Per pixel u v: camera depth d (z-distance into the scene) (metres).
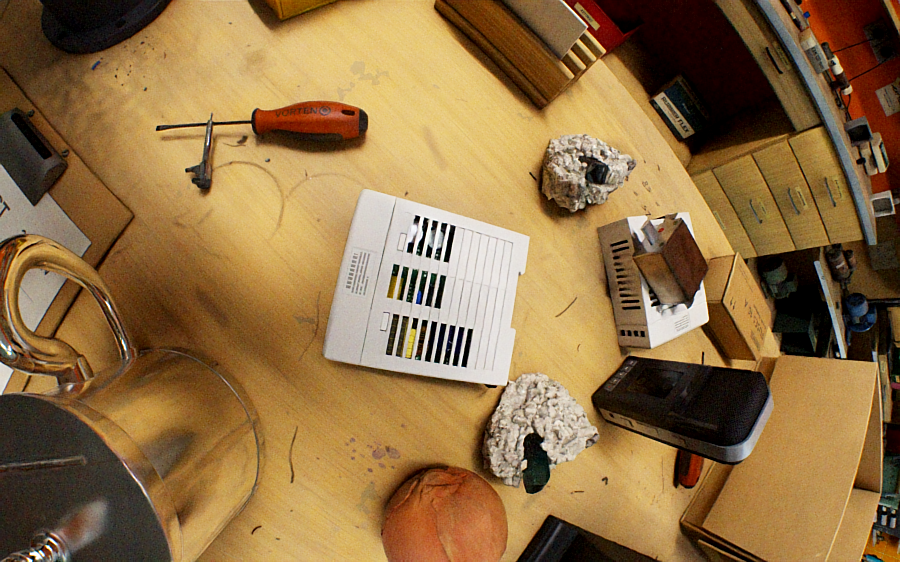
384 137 0.211
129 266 0.150
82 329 0.135
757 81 1.109
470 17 0.225
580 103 0.275
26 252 0.067
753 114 1.128
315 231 0.191
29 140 0.115
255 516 0.159
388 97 0.215
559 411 0.191
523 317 0.231
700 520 0.255
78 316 0.135
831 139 0.702
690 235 0.210
